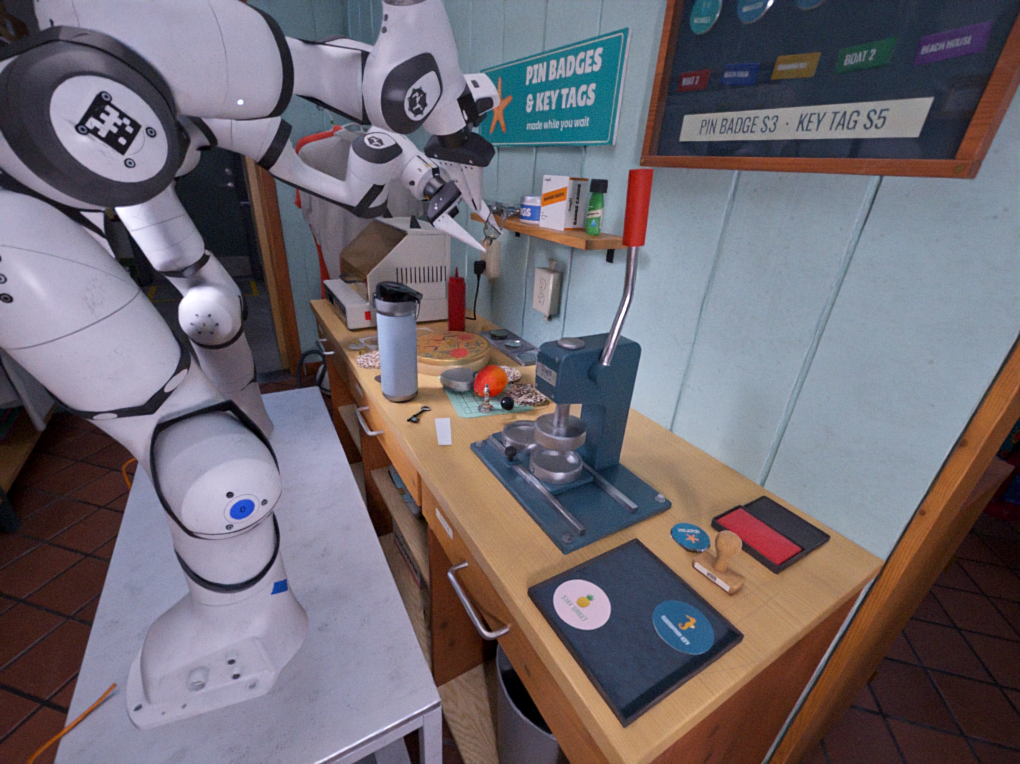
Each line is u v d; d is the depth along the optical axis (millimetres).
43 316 358
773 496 780
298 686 621
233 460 452
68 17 346
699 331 869
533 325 1350
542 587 573
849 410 666
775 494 789
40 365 378
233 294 1028
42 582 1511
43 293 353
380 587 774
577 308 1160
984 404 538
